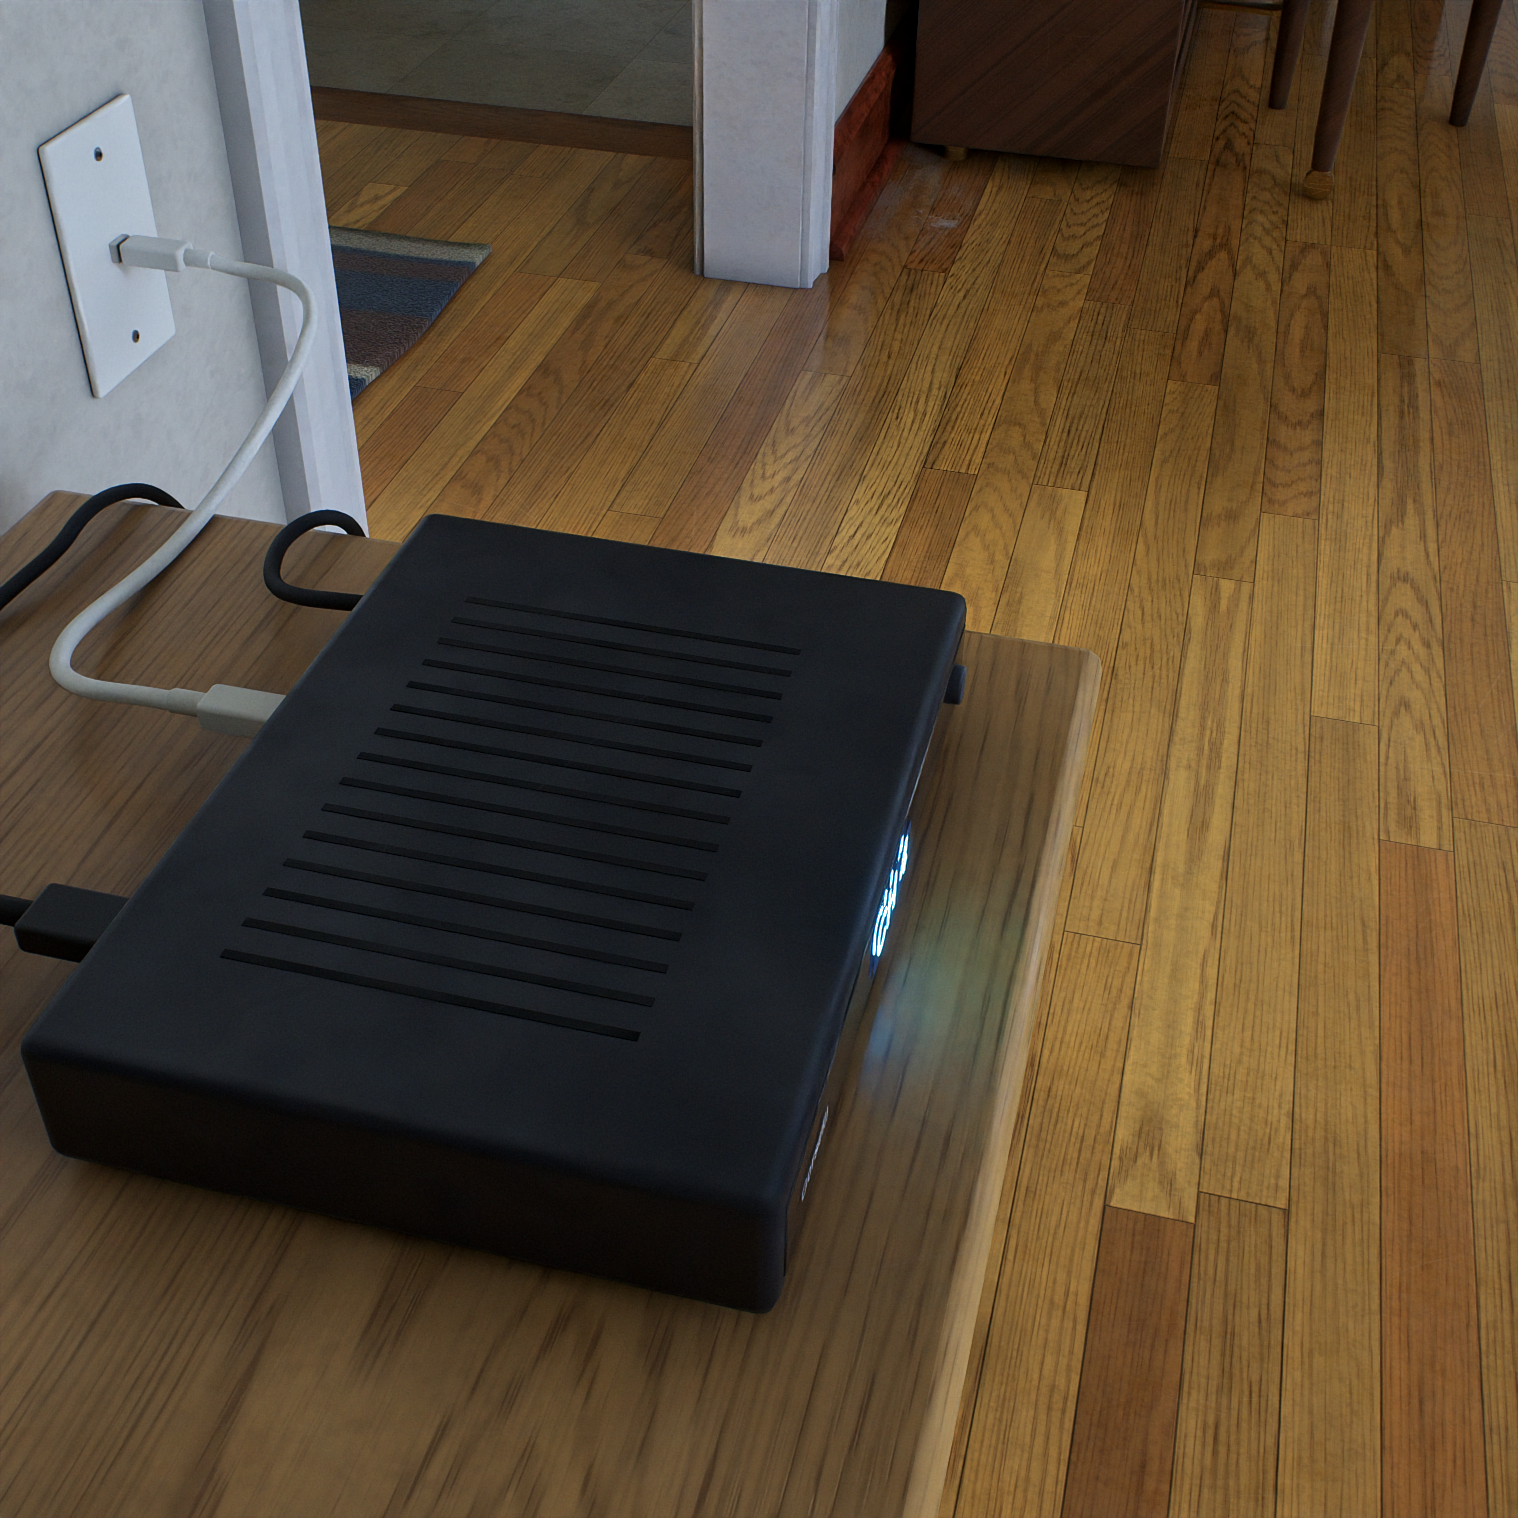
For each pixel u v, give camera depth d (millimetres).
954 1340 445
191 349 916
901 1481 415
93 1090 453
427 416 2007
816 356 2133
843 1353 440
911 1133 493
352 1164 444
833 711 559
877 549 1812
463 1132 431
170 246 820
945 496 1893
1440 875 1453
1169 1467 1056
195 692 591
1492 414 2049
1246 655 1682
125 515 730
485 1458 418
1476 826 1500
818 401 2048
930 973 539
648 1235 432
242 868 500
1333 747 1578
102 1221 467
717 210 2239
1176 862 1460
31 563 681
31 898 558
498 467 1924
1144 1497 1041
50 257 792
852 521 1852
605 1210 430
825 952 478
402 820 516
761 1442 422
